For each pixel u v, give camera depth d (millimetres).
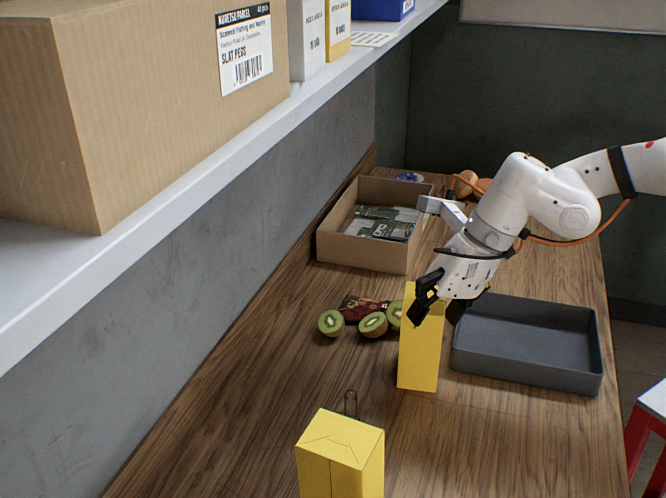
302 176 1271
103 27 302
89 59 296
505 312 1176
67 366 640
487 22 2095
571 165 858
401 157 2411
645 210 2258
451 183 939
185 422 914
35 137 306
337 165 1509
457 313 947
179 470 861
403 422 940
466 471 855
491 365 1008
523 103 2211
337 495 706
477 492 823
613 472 847
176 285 837
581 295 1244
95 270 308
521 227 821
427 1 1184
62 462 655
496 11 2073
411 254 1347
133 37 327
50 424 627
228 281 1000
